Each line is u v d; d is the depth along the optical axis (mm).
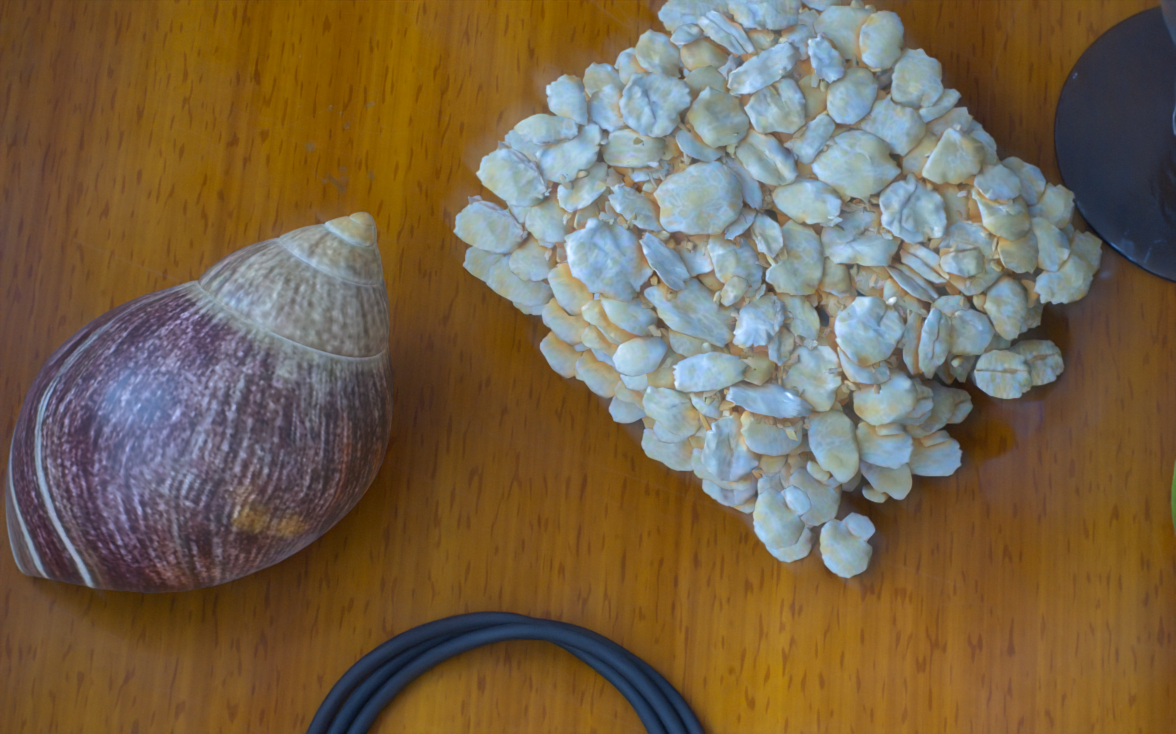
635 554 739
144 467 696
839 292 732
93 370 706
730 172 732
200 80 789
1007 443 750
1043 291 744
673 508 744
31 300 766
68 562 716
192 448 694
